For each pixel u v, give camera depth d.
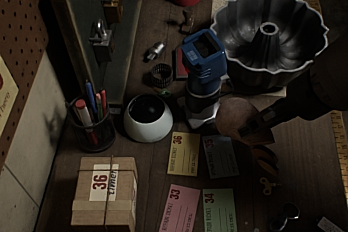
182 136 0.837
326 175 0.783
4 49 0.554
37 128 0.731
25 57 0.622
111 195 0.679
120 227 0.658
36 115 0.723
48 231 0.727
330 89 0.557
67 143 0.834
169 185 0.776
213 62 0.702
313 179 0.779
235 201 0.755
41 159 0.757
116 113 0.872
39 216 0.744
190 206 0.748
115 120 0.865
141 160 0.808
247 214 0.740
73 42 0.720
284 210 0.744
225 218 0.734
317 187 0.769
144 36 1.012
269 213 0.741
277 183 0.764
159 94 0.901
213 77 0.736
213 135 0.837
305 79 0.603
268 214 0.740
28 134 0.693
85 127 0.739
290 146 0.822
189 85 0.790
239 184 0.775
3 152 0.568
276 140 0.831
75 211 0.664
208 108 0.815
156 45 0.954
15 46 0.587
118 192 0.683
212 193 0.763
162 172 0.792
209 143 0.826
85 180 0.696
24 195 0.689
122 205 0.669
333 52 0.549
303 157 0.807
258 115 0.637
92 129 0.750
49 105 0.784
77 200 0.675
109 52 0.818
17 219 0.666
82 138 0.780
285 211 0.742
